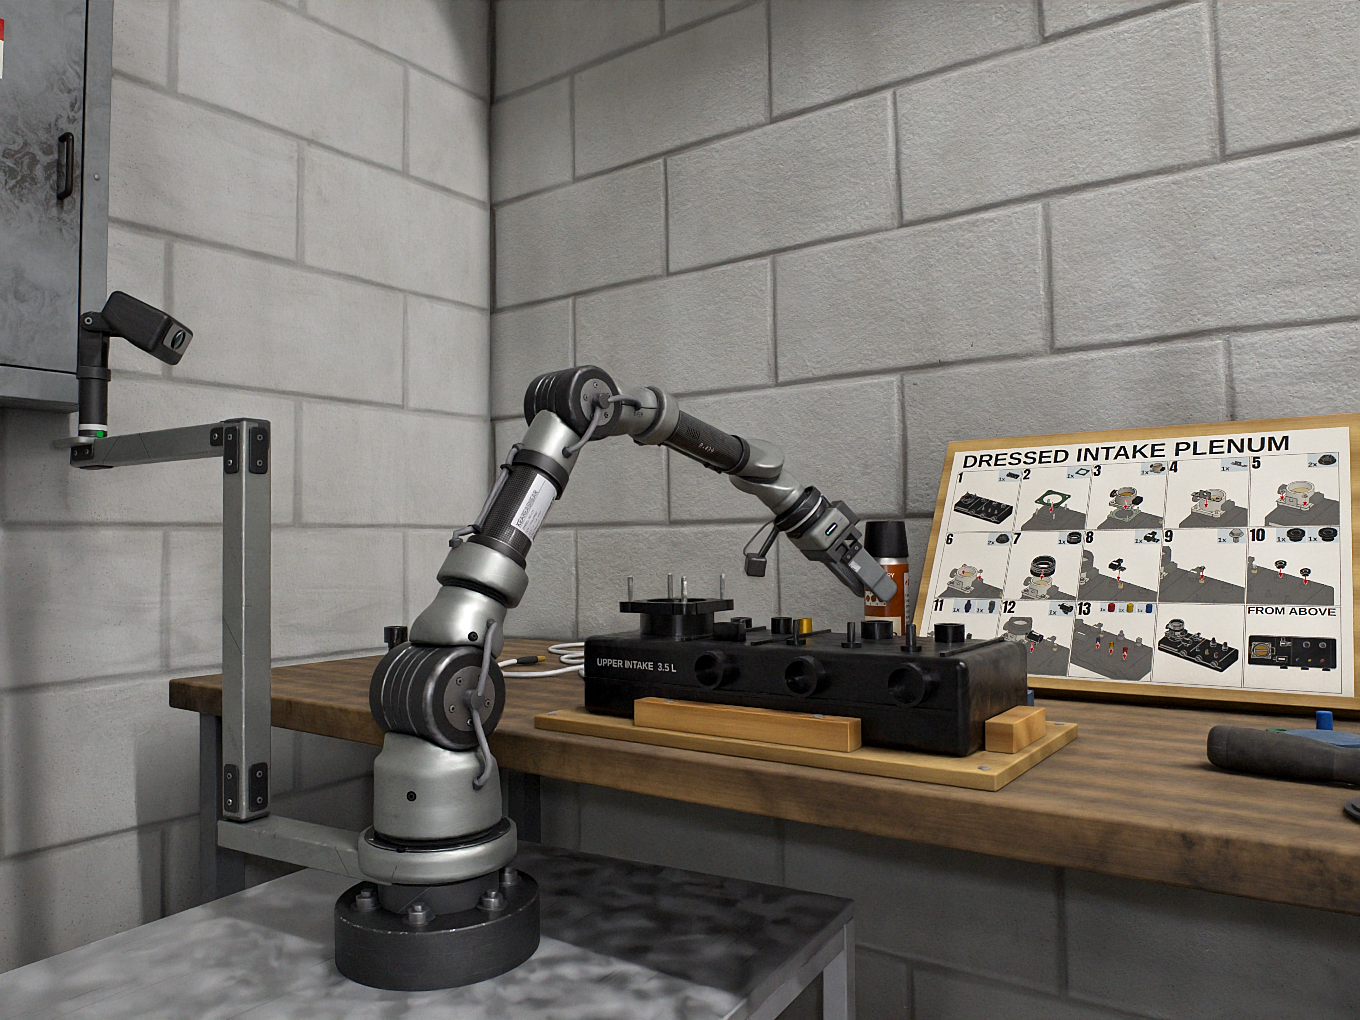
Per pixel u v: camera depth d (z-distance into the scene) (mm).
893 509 1357
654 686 835
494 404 1828
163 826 1320
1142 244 1175
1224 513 1009
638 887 969
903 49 1362
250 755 899
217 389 1403
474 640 817
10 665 1175
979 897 1273
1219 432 1060
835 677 739
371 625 1601
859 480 1388
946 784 655
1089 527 1081
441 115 1753
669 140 1601
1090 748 764
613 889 964
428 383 1714
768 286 1484
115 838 1267
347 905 802
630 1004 720
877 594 1197
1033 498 1138
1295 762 643
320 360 1539
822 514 1193
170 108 1353
